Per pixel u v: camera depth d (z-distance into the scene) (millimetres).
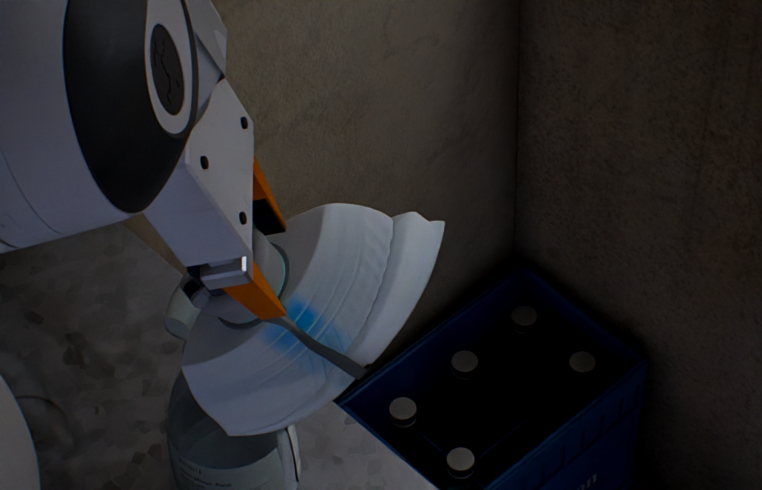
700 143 1694
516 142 1948
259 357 900
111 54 570
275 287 884
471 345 2071
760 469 1950
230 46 1488
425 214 1889
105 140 571
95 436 1187
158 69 594
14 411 413
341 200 1751
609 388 1935
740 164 1666
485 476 2076
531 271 2050
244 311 881
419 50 1703
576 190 1909
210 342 905
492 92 1849
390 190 1809
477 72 1805
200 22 699
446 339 2018
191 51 631
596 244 1941
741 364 1859
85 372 1223
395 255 925
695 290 1846
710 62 1612
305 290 889
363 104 1685
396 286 921
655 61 1674
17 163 569
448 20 1711
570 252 1992
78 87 563
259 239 884
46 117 563
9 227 590
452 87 1785
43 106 562
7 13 567
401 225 930
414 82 1729
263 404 923
